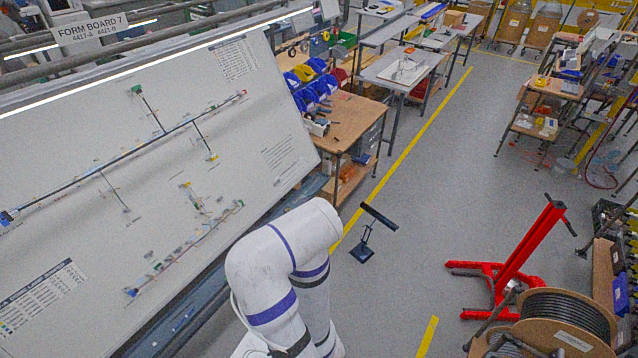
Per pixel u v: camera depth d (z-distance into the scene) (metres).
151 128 1.488
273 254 0.641
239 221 1.817
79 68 4.986
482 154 3.824
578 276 2.605
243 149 1.858
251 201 1.883
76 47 4.847
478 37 6.474
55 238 1.215
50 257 1.202
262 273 0.626
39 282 1.176
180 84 1.599
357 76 3.364
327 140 2.444
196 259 1.621
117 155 1.380
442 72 5.616
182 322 1.512
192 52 1.653
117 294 1.358
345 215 3.016
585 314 1.351
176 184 1.562
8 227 1.122
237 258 0.631
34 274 1.167
